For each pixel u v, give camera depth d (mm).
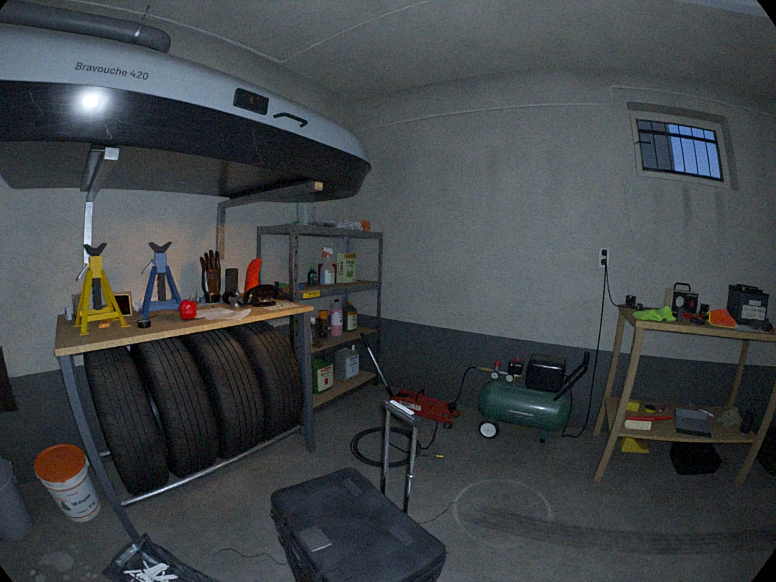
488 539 911
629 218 1416
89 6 561
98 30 629
